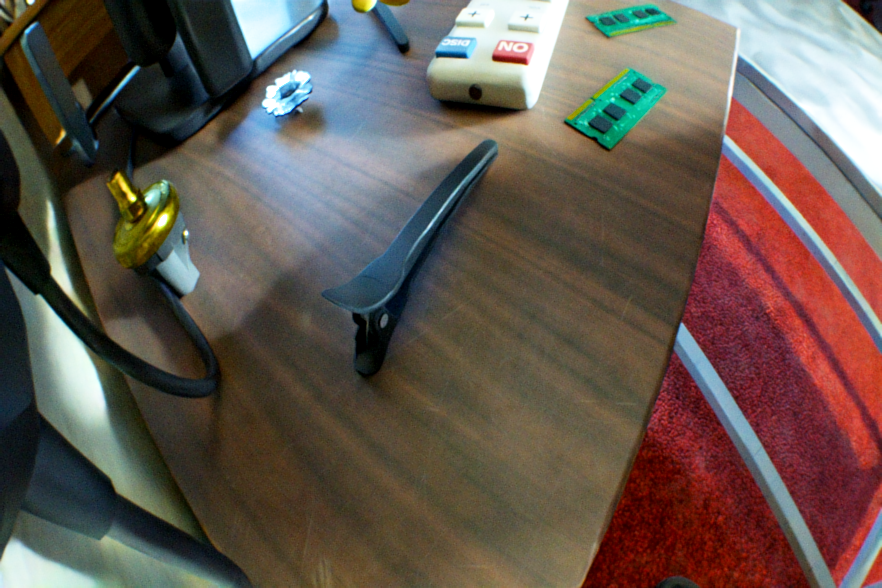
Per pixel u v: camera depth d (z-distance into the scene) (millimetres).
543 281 164
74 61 442
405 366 157
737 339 695
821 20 336
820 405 588
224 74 158
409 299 171
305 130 247
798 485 537
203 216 227
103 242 247
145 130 293
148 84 345
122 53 856
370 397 153
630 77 220
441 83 220
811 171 271
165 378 119
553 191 186
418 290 172
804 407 597
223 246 209
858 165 217
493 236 179
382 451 142
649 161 187
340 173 218
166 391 121
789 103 268
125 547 107
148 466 182
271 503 138
